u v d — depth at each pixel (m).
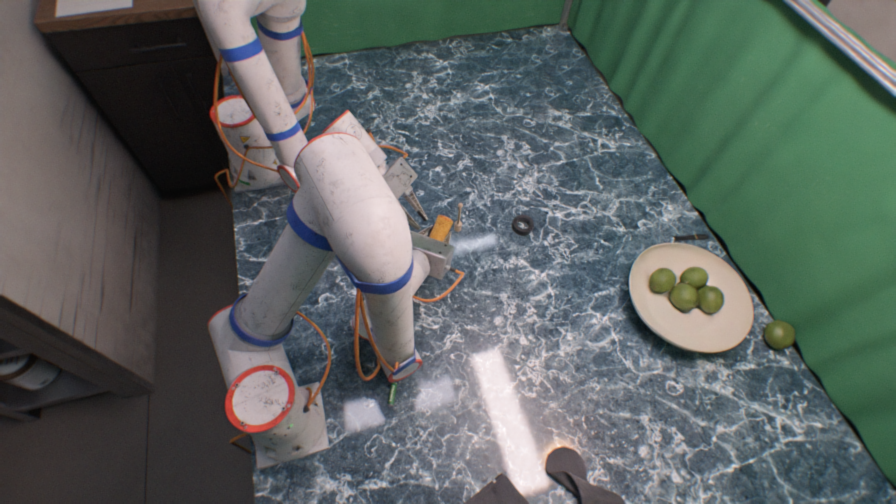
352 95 1.562
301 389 0.982
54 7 1.403
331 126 1.033
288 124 1.011
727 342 1.103
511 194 1.372
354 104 1.539
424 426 1.013
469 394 1.055
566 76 1.678
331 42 1.642
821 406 1.085
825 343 1.087
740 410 1.069
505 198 1.363
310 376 1.056
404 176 1.129
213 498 1.526
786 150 1.074
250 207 1.296
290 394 0.815
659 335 1.085
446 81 1.627
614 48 1.602
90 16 1.390
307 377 1.055
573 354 1.119
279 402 0.807
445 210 1.327
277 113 0.983
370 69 1.639
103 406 1.658
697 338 1.139
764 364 1.132
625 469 0.989
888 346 0.957
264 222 1.272
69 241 1.383
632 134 1.536
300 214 0.688
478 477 0.965
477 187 1.379
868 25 1.434
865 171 0.926
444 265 1.050
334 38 1.630
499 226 1.308
